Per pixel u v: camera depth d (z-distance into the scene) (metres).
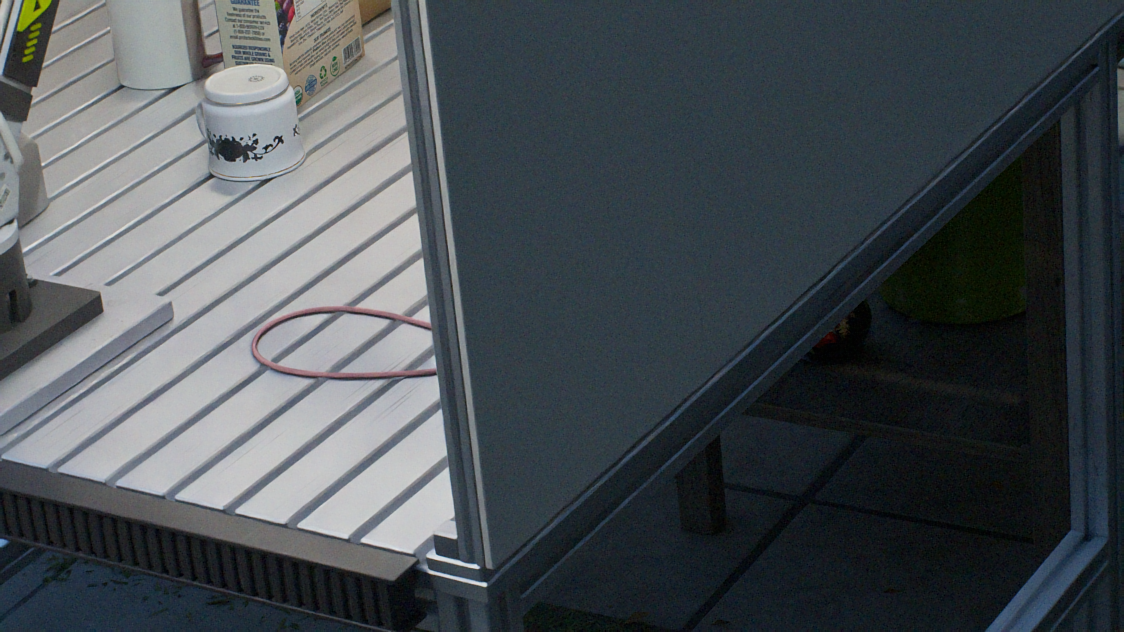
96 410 2.260
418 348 2.302
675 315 2.162
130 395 2.277
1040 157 3.109
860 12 2.334
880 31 2.368
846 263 2.395
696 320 2.189
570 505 2.098
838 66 2.317
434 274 1.928
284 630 3.420
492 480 1.989
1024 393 3.374
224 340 2.345
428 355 2.301
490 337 1.960
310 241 2.491
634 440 2.140
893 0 2.379
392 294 2.389
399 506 2.110
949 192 2.585
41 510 2.167
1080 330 2.930
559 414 2.048
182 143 2.698
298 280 2.427
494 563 2.007
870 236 2.432
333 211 2.539
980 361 3.449
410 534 2.058
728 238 2.211
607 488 2.130
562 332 2.034
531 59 1.950
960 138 2.525
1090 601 3.064
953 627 3.303
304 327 2.352
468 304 1.932
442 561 2.028
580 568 3.483
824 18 2.285
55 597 3.529
